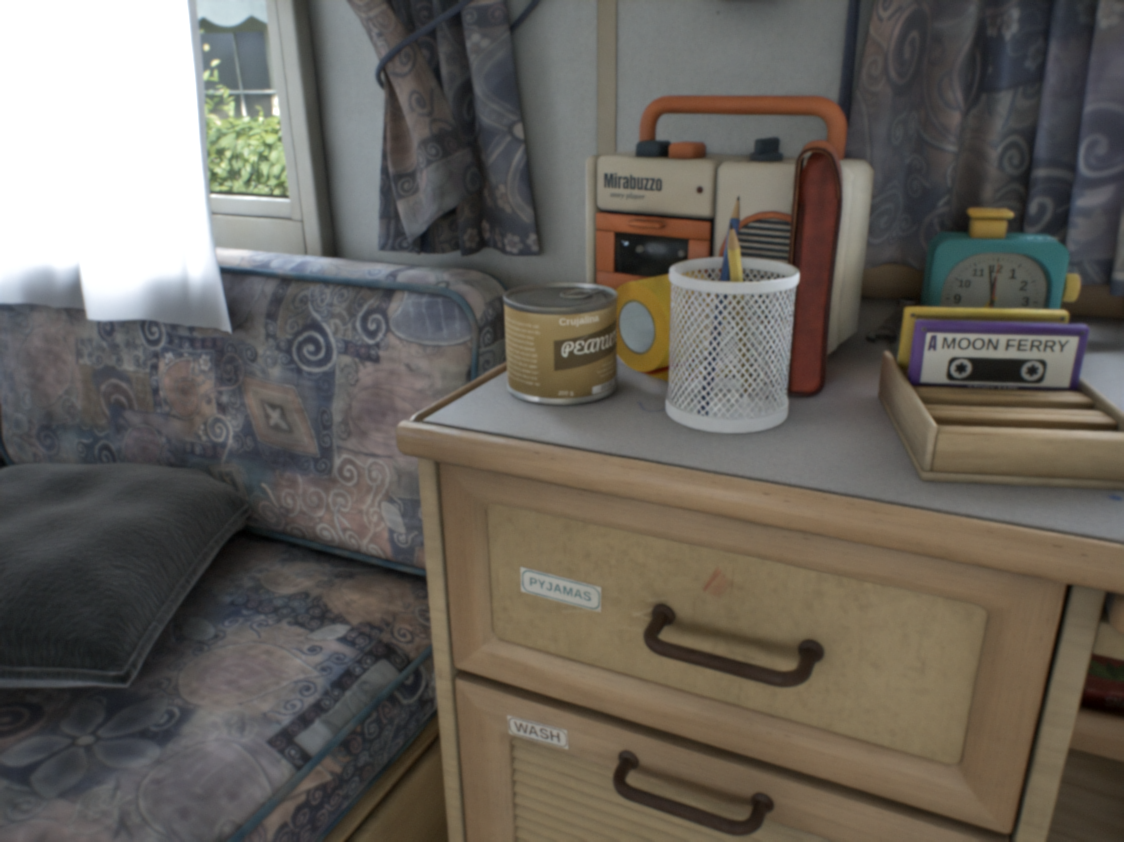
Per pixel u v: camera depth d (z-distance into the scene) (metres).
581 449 0.556
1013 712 0.497
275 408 1.045
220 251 1.128
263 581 1.032
